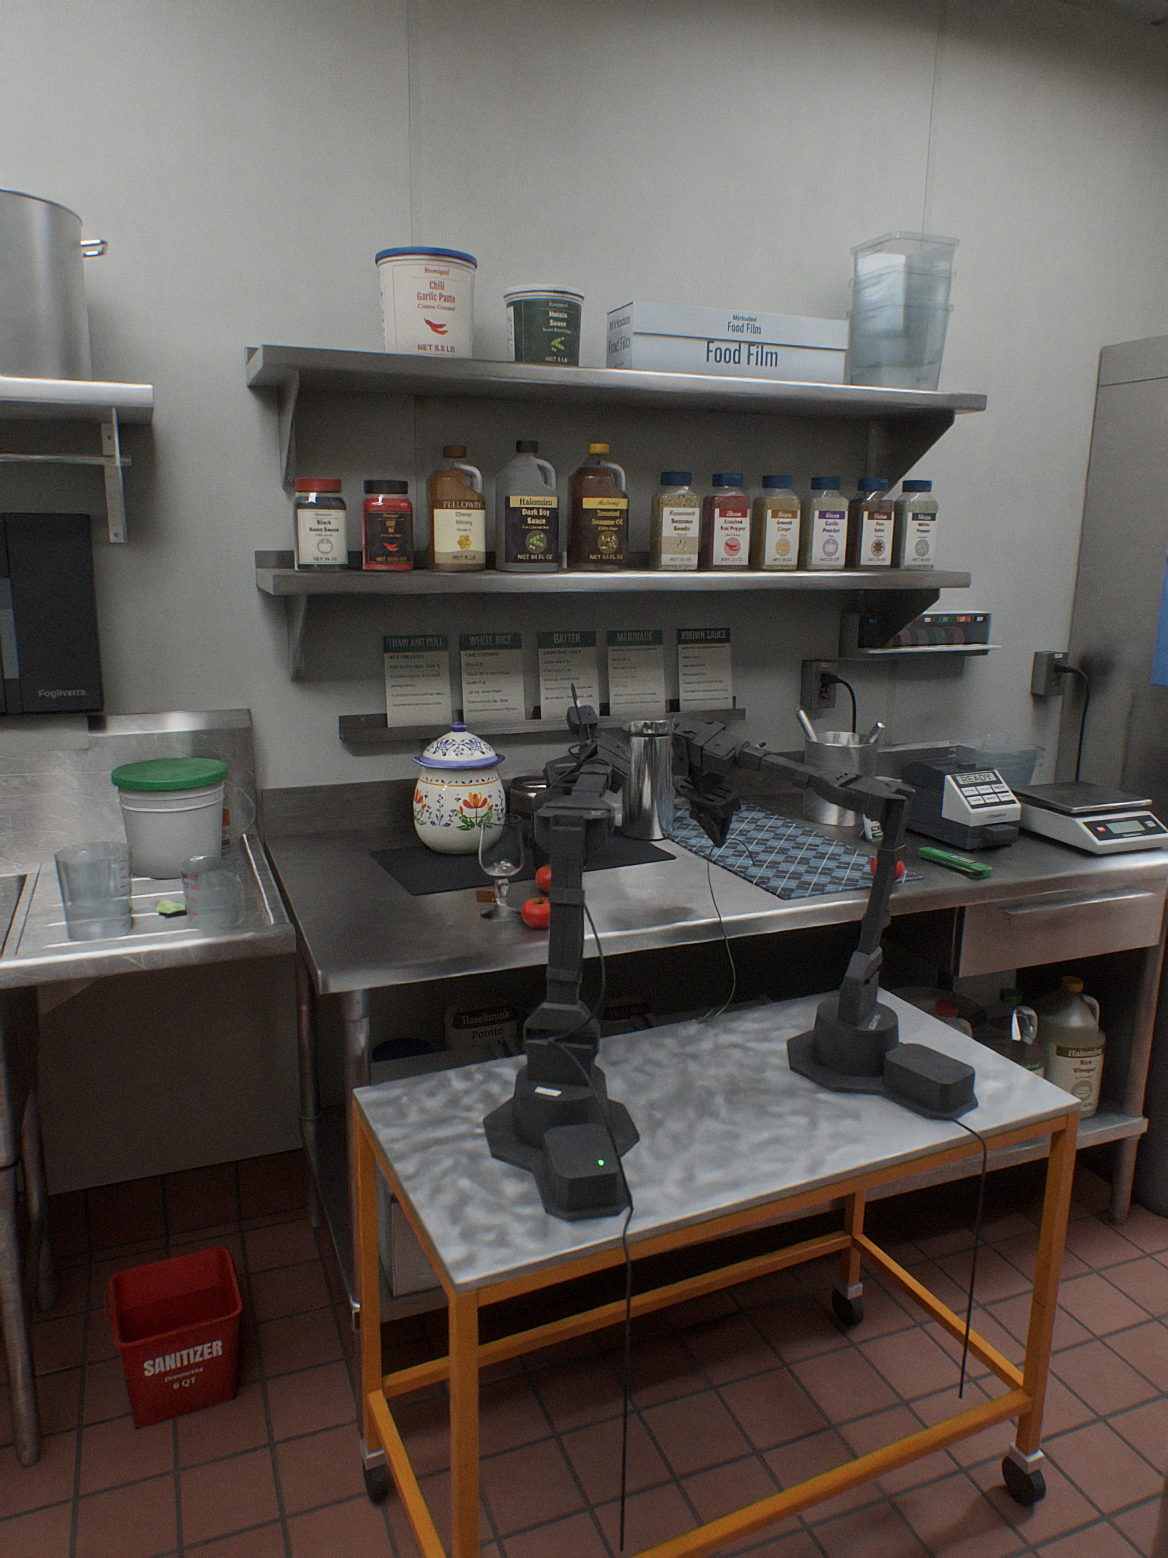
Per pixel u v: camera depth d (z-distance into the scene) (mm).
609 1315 1884
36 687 1970
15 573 1921
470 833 2123
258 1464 1814
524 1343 1818
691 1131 1517
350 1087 1713
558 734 2486
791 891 1958
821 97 2405
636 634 2501
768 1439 1877
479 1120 1538
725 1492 1772
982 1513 1740
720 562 2287
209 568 2144
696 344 2167
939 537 2756
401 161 2120
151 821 1966
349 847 2205
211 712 2173
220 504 2127
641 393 2137
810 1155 1463
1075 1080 2373
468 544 2072
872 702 2784
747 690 2643
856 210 2491
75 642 1978
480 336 2242
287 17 2000
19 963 1566
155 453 2068
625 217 2301
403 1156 1448
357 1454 1836
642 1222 1317
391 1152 1457
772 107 2369
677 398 2211
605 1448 1854
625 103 2253
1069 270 2735
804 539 2386
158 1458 1823
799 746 2731
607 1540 1686
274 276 2080
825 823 2422
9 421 1970
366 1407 1711
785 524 2324
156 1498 1748
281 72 2015
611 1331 2124
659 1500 1756
